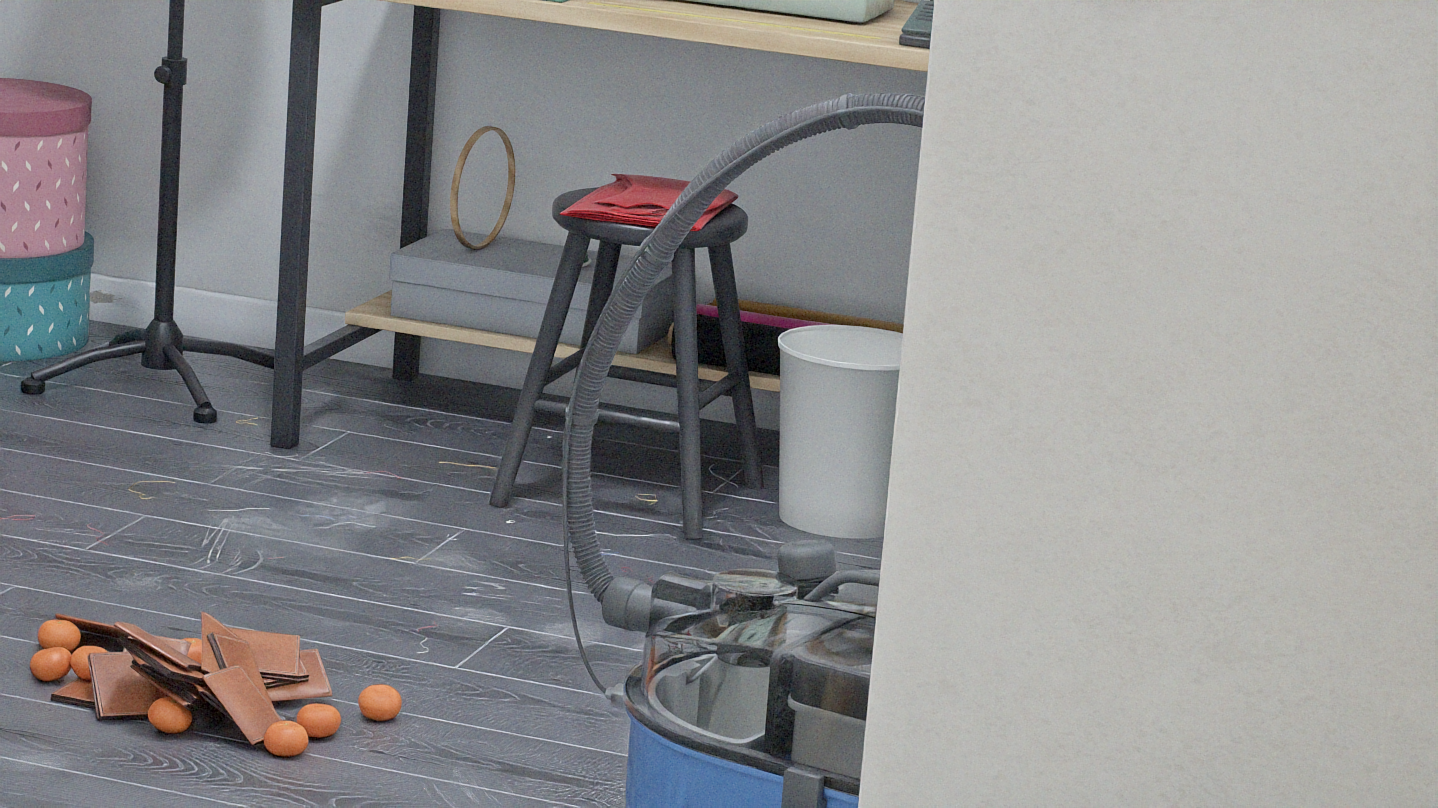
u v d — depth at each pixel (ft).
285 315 18.382
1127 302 6.801
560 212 17.660
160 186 19.240
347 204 20.169
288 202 18.239
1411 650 6.779
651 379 18.473
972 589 7.020
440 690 15.241
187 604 16.058
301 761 14.317
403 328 19.177
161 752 14.289
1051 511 6.937
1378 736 6.835
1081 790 7.042
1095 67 6.721
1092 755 7.019
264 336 20.478
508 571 16.885
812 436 17.716
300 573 16.609
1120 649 6.955
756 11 17.679
